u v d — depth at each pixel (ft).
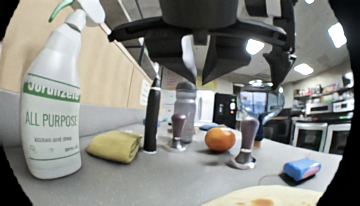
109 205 0.185
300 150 0.443
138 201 0.248
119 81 1.521
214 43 0.280
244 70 13.451
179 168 0.554
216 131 0.841
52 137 0.204
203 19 0.168
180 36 0.238
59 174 0.180
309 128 2.579
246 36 0.207
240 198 0.215
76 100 0.342
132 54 3.680
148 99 0.800
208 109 12.085
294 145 3.416
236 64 0.240
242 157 0.539
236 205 0.168
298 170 0.184
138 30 0.299
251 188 0.244
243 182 0.351
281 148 0.650
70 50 0.298
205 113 12.031
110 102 1.320
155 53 0.280
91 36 0.787
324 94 4.739
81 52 0.714
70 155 0.267
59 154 0.215
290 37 0.362
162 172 0.493
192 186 0.377
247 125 0.556
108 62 1.180
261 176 0.353
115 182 0.325
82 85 0.796
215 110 12.385
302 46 4.653
